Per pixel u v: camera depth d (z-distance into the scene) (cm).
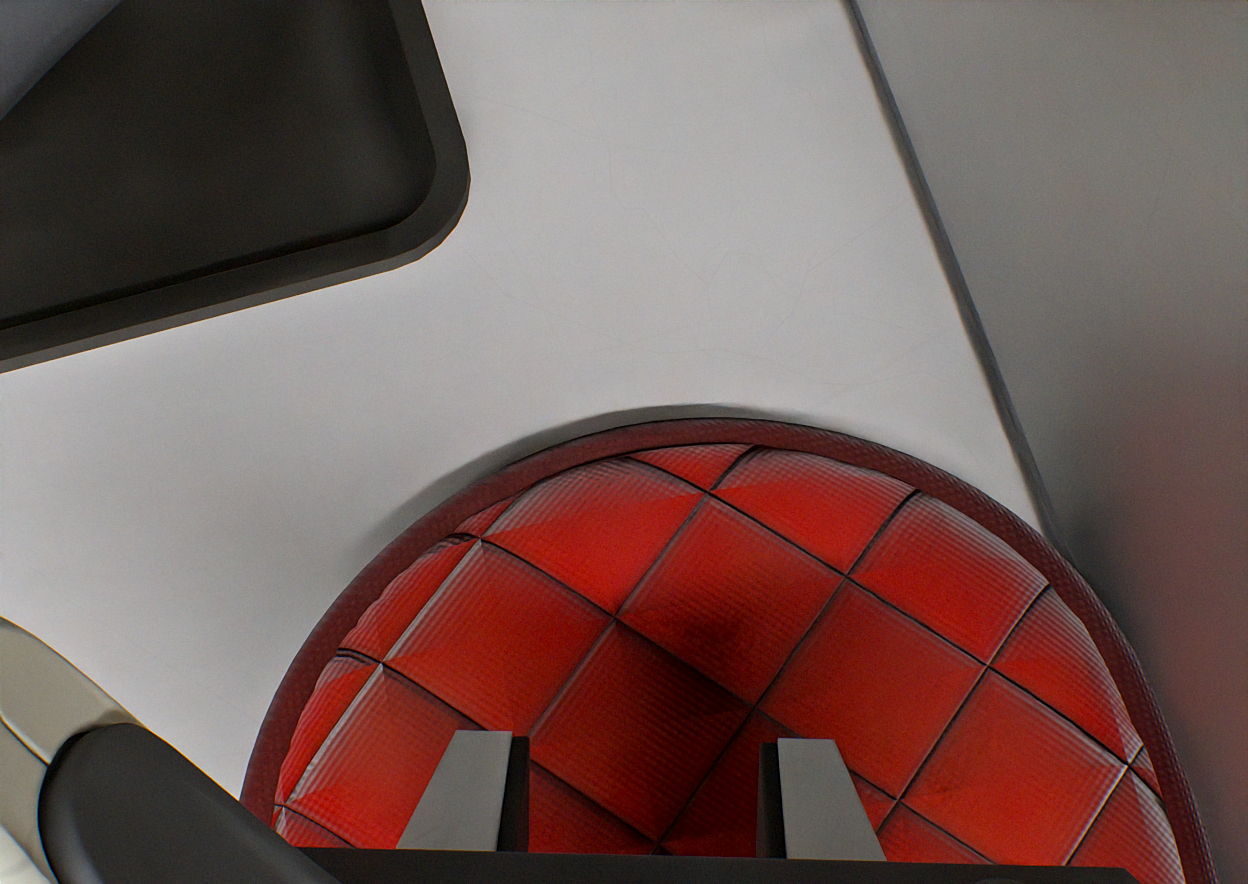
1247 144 29.2
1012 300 40.4
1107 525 38.6
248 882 14.8
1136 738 38.0
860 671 37.6
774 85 44.6
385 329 42.8
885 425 42.1
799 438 40.1
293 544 41.4
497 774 29.3
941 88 41.2
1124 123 33.1
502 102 44.5
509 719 37.3
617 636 37.8
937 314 42.8
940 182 42.8
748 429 40.1
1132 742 37.8
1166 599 36.7
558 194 43.8
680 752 37.1
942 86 41.1
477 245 43.4
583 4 45.2
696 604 38.0
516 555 38.4
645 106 44.4
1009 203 39.2
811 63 44.7
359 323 42.9
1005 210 39.5
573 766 37.0
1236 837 36.5
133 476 41.8
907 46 42.5
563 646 37.8
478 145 44.2
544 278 43.2
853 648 37.7
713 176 43.9
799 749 30.0
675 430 40.1
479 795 28.7
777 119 44.3
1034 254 38.6
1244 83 28.8
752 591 38.1
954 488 39.7
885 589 38.0
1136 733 38.1
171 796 14.8
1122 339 35.5
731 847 36.6
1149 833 37.0
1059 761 37.0
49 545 41.4
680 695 37.4
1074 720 37.4
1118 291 35.1
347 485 41.8
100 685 40.5
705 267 43.2
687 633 37.8
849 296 43.0
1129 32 32.0
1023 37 36.3
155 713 40.3
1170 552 36.0
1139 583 37.8
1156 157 32.2
